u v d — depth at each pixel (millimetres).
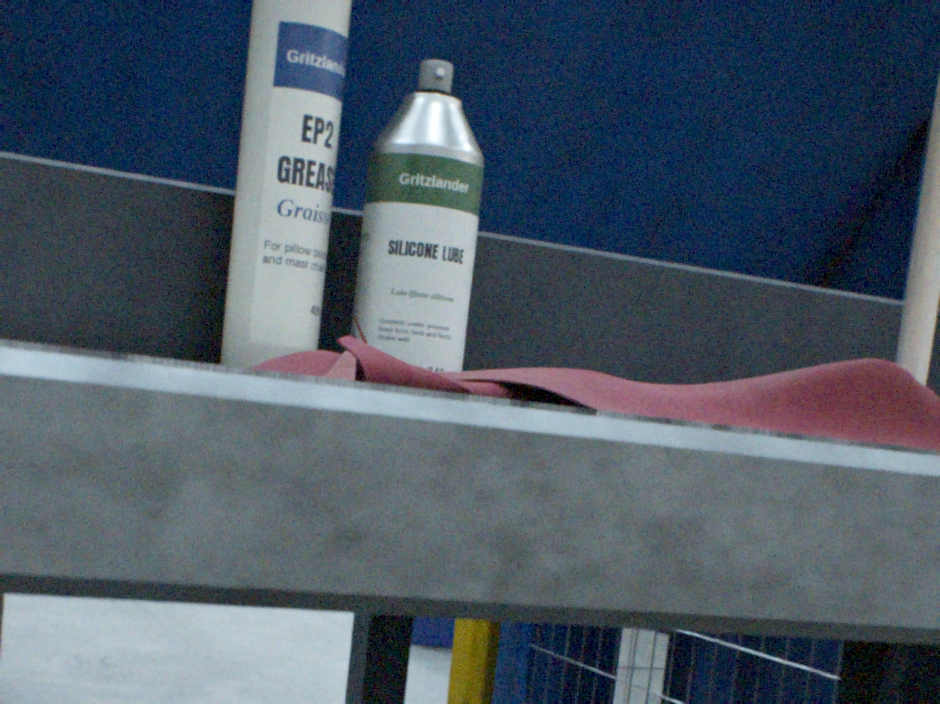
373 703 2476
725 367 1022
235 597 259
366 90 1153
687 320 1005
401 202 823
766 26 1219
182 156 1148
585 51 1185
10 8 1044
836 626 307
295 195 807
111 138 1121
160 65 1097
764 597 298
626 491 282
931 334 923
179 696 4542
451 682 2686
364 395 263
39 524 242
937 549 312
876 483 304
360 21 1117
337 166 1198
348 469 261
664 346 1002
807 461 297
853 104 1309
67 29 1063
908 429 466
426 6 1124
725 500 291
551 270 962
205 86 1116
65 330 853
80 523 245
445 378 405
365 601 267
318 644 5865
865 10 1236
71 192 843
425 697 4970
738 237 1389
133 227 859
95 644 5308
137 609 6285
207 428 250
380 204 830
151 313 870
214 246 878
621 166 1284
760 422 469
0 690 4346
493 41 1155
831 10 1226
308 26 796
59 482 242
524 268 954
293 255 812
